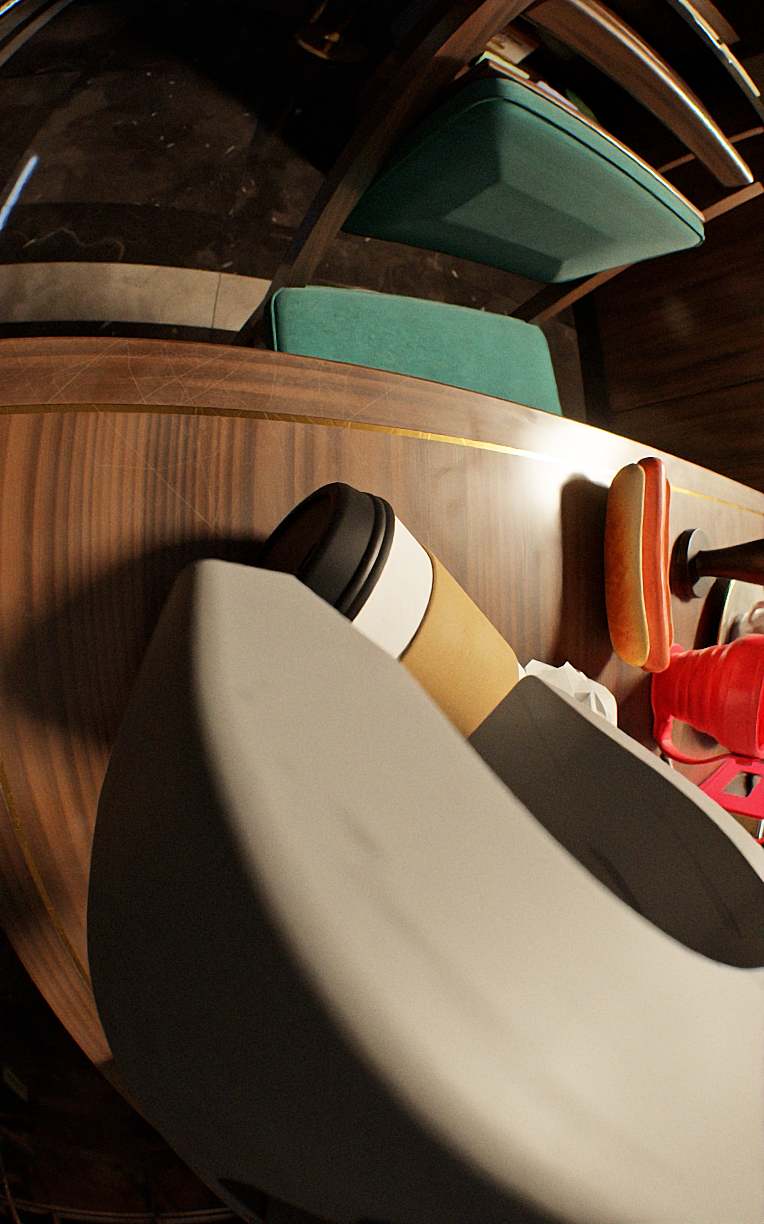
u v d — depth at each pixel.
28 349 0.105
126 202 0.635
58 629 0.119
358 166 0.282
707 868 0.056
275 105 0.787
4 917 0.091
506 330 0.609
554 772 0.083
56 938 0.103
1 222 0.466
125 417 0.130
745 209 0.855
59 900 0.107
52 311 0.593
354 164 0.279
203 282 0.771
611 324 1.338
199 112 0.672
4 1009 0.414
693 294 1.077
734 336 1.003
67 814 0.115
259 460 0.159
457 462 0.210
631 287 1.248
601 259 0.460
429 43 0.173
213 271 0.780
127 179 0.620
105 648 0.128
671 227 0.358
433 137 0.243
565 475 0.255
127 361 0.128
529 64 0.704
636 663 0.249
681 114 0.226
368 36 0.913
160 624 0.052
